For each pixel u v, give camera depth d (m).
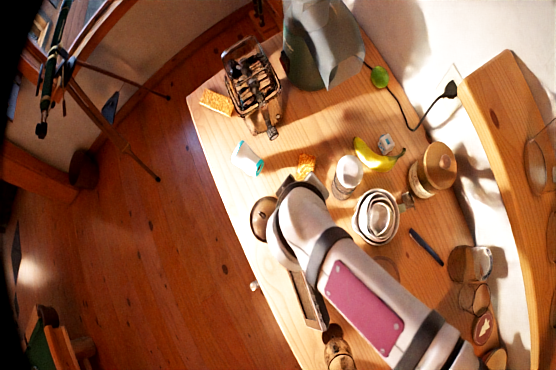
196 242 1.614
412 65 0.625
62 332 0.948
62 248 1.642
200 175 1.669
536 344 0.213
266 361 1.505
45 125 0.548
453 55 0.452
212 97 0.727
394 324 0.180
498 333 0.616
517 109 0.256
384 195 0.618
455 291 0.646
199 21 1.589
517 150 0.249
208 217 1.632
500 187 0.265
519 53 0.256
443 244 0.666
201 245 1.610
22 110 0.628
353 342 0.643
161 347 1.524
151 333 1.538
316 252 0.238
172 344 1.527
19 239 1.685
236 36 1.803
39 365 0.735
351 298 0.211
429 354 0.156
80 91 0.818
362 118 0.719
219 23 1.717
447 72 0.495
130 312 1.559
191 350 1.521
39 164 1.052
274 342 1.521
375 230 0.607
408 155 0.701
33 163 0.955
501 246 0.524
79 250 1.633
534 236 0.232
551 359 0.194
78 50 0.911
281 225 0.261
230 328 1.538
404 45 0.611
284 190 0.354
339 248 0.230
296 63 0.629
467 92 0.265
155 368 1.500
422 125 0.712
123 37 1.190
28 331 0.732
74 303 1.568
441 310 0.642
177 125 1.724
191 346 1.525
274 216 0.279
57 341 0.841
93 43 0.985
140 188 1.676
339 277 0.221
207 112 0.737
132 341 1.528
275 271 0.674
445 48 0.466
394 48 0.663
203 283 1.579
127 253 1.617
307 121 0.722
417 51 0.572
